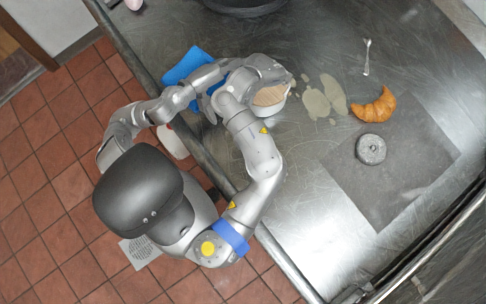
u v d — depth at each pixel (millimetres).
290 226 916
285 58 1032
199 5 1082
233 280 1698
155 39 1053
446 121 983
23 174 1832
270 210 926
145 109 804
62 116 1914
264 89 904
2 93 1903
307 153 962
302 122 984
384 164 952
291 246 903
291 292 1681
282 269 827
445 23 842
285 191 938
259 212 650
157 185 493
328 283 878
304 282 815
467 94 932
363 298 855
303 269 888
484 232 650
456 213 889
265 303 1669
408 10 933
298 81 1014
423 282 677
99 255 1727
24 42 1634
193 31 1058
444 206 922
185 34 1055
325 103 996
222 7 1015
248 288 1688
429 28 907
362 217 919
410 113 988
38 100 1941
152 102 797
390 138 970
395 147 964
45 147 1871
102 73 1976
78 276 1698
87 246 1740
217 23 1064
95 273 1703
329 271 886
